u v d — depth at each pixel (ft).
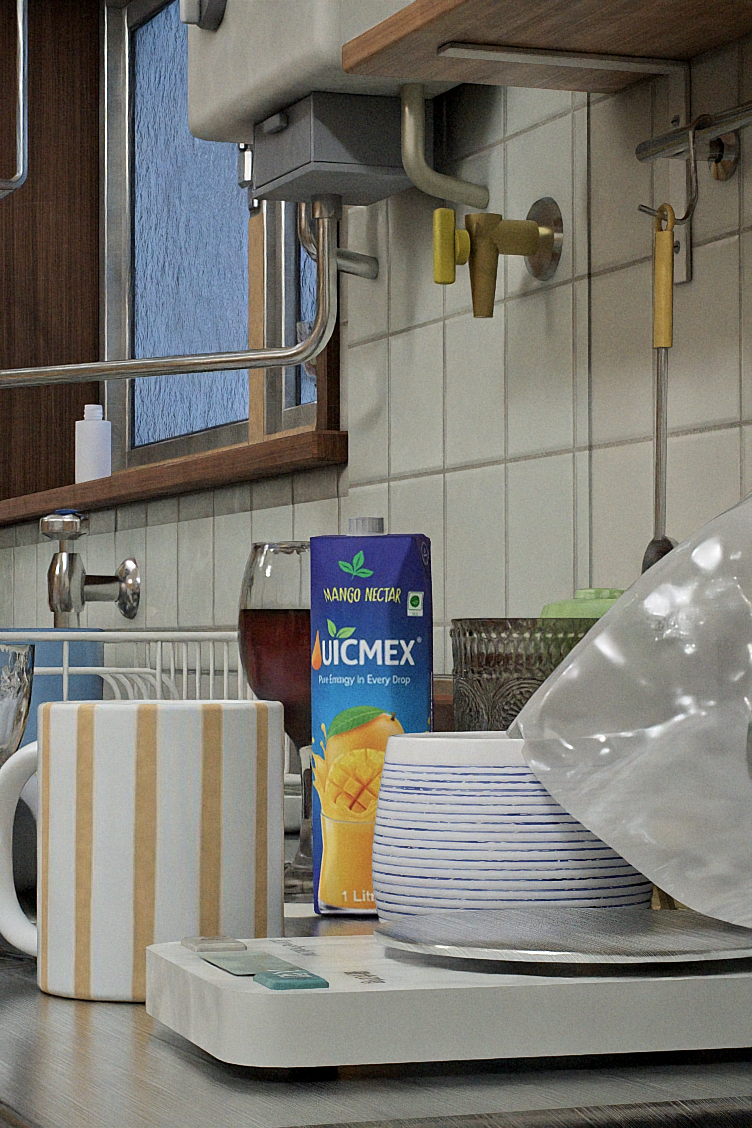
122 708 2.889
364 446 6.870
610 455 5.572
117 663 8.983
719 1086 2.324
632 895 3.098
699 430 5.213
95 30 11.136
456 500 6.309
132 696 5.895
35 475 10.994
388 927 2.665
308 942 2.759
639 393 5.452
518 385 5.987
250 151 9.185
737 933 2.603
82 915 2.900
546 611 4.502
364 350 6.876
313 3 5.916
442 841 3.058
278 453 7.275
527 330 5.945
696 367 5.226
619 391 5.536
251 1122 2.151
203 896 2.890
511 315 6.026
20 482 10.971
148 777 2.882
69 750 2.917
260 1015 2.349
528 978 2.452
